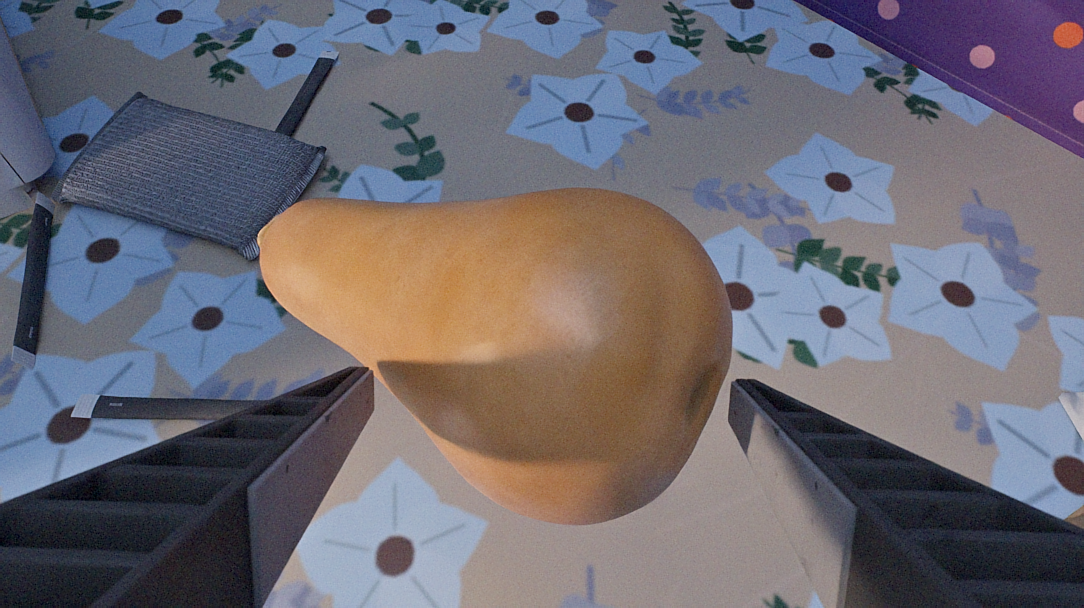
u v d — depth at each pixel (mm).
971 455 336
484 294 125
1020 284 396
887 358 366
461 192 423
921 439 340
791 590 299
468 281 128
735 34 520
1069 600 69
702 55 505
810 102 479
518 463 123
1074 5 414
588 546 307
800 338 371
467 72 486
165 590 71
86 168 401
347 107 462
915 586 74
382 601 292
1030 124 468
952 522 91
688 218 416
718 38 517
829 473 98
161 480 92
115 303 370
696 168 440
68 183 396
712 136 457
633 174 435
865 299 387
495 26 517
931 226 419
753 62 502
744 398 137
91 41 493
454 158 439
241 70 480
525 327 119
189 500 92
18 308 367
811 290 389
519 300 120
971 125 471
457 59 494
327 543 304
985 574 81
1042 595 69
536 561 303
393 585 295
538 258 123
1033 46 442
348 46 498
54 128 443
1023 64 452
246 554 90
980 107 482
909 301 387
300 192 408
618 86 483
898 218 421
